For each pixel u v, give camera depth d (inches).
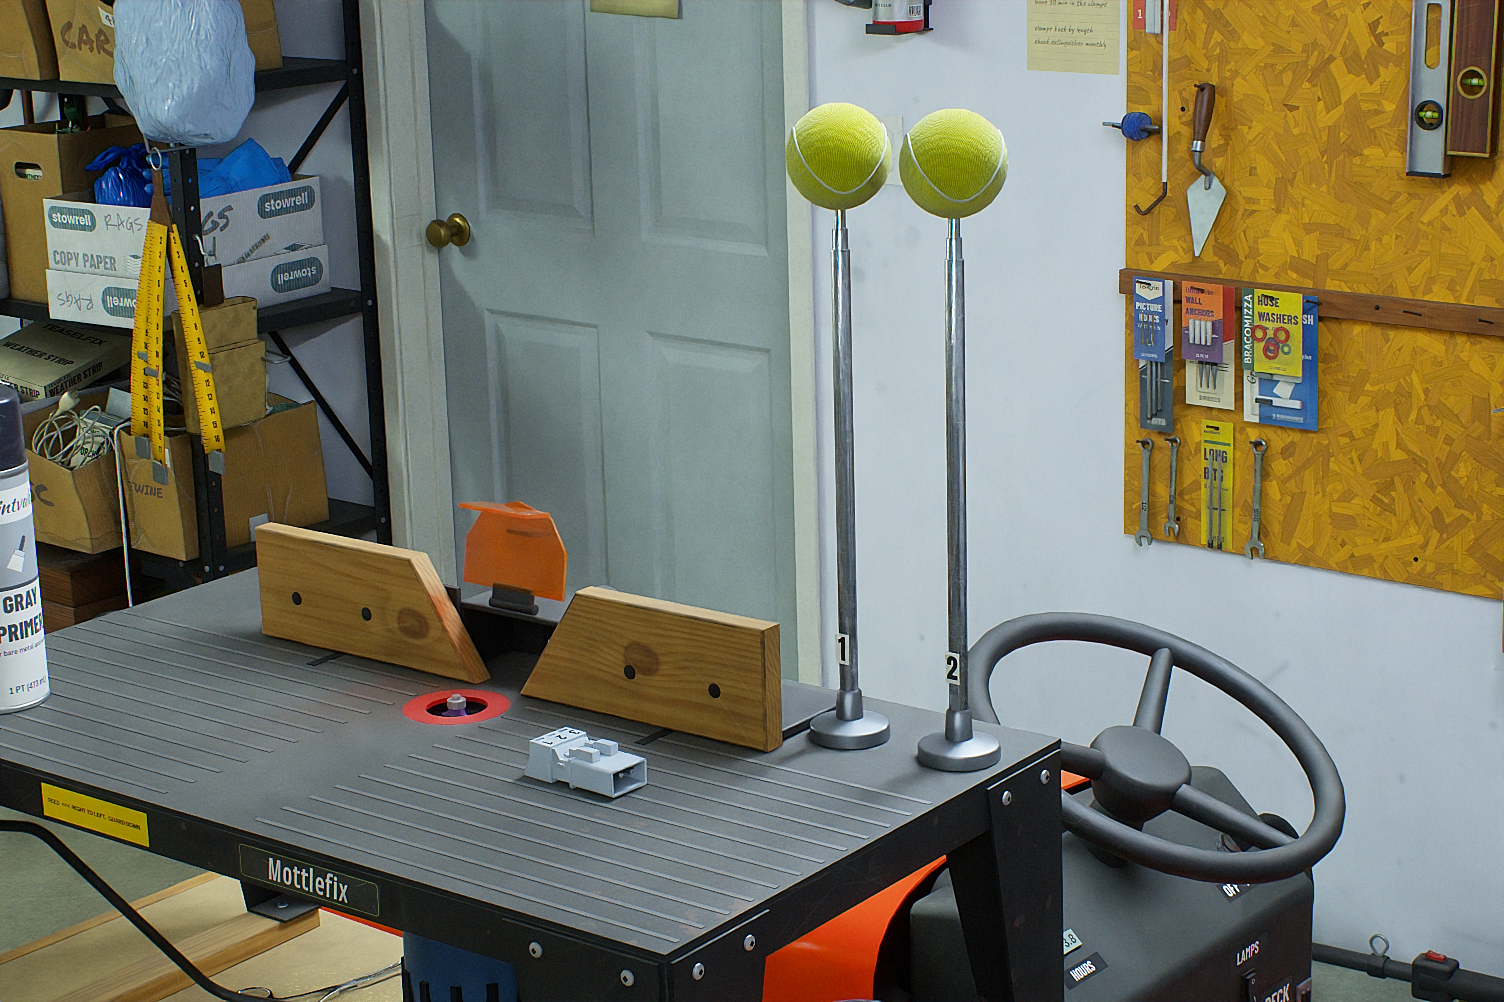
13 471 73.00
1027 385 178.26
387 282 214.02
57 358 225.12
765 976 95.61
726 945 59.56
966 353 180.83
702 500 203.90
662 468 206.10
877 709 72.55
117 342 227.58
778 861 62.73
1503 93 152.97
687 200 198.63
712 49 194.17
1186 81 165.56
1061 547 179.25
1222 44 163.49
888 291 183.85
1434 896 167.06
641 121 199.98
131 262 202.61
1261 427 167.31
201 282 202.32
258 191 208.61
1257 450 167.63
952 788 66.86
